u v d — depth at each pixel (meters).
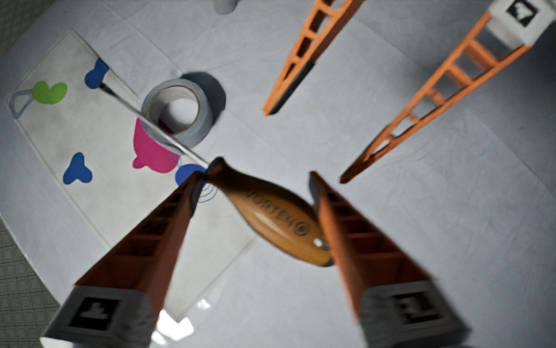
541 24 0.104
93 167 0.490
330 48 0.539
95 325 0.069
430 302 0.082
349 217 0.135
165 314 0.445
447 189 0.488
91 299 0.078
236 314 0.447
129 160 0.493
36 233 0.467
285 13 0.554
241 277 0.459
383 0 0.565
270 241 0.173
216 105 0.515
